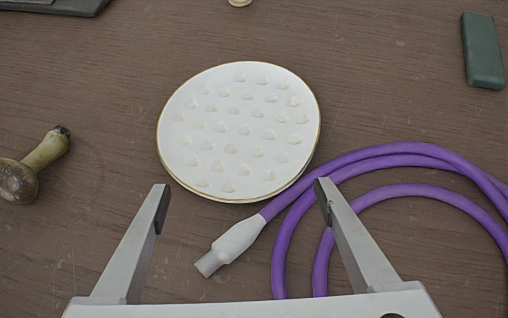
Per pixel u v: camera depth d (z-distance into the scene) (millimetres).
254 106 291
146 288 226
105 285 121
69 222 250
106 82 316
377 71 312
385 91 301
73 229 247
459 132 278
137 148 280
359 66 316
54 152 265
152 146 280
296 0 365
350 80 308
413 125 282
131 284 124
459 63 315
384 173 262
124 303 113
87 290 225
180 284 226
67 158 277
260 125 281
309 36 337
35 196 249
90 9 353
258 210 251
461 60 317
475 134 276
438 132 278
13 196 239
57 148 266
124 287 121
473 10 354
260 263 232
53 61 334
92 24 359
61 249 240
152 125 290
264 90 299
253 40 336
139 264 136
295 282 225
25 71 329
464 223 240
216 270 231
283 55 325
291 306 93
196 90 299
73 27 358
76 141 285
